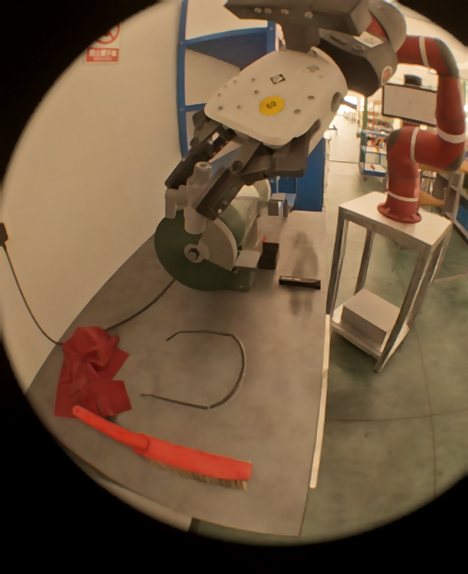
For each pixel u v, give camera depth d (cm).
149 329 49.4
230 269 47.8
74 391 31.0
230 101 18.7
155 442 24.4
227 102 18.8
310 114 17.1
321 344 47.6
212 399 37.3
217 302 57.4
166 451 23.6
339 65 18.6
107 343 41.2
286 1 10.6
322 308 55.9
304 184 193.0
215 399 37.4
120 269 67.6
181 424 32.7
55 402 29.0
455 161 64.2
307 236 83.0
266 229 87.0
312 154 179.0
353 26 10.6
